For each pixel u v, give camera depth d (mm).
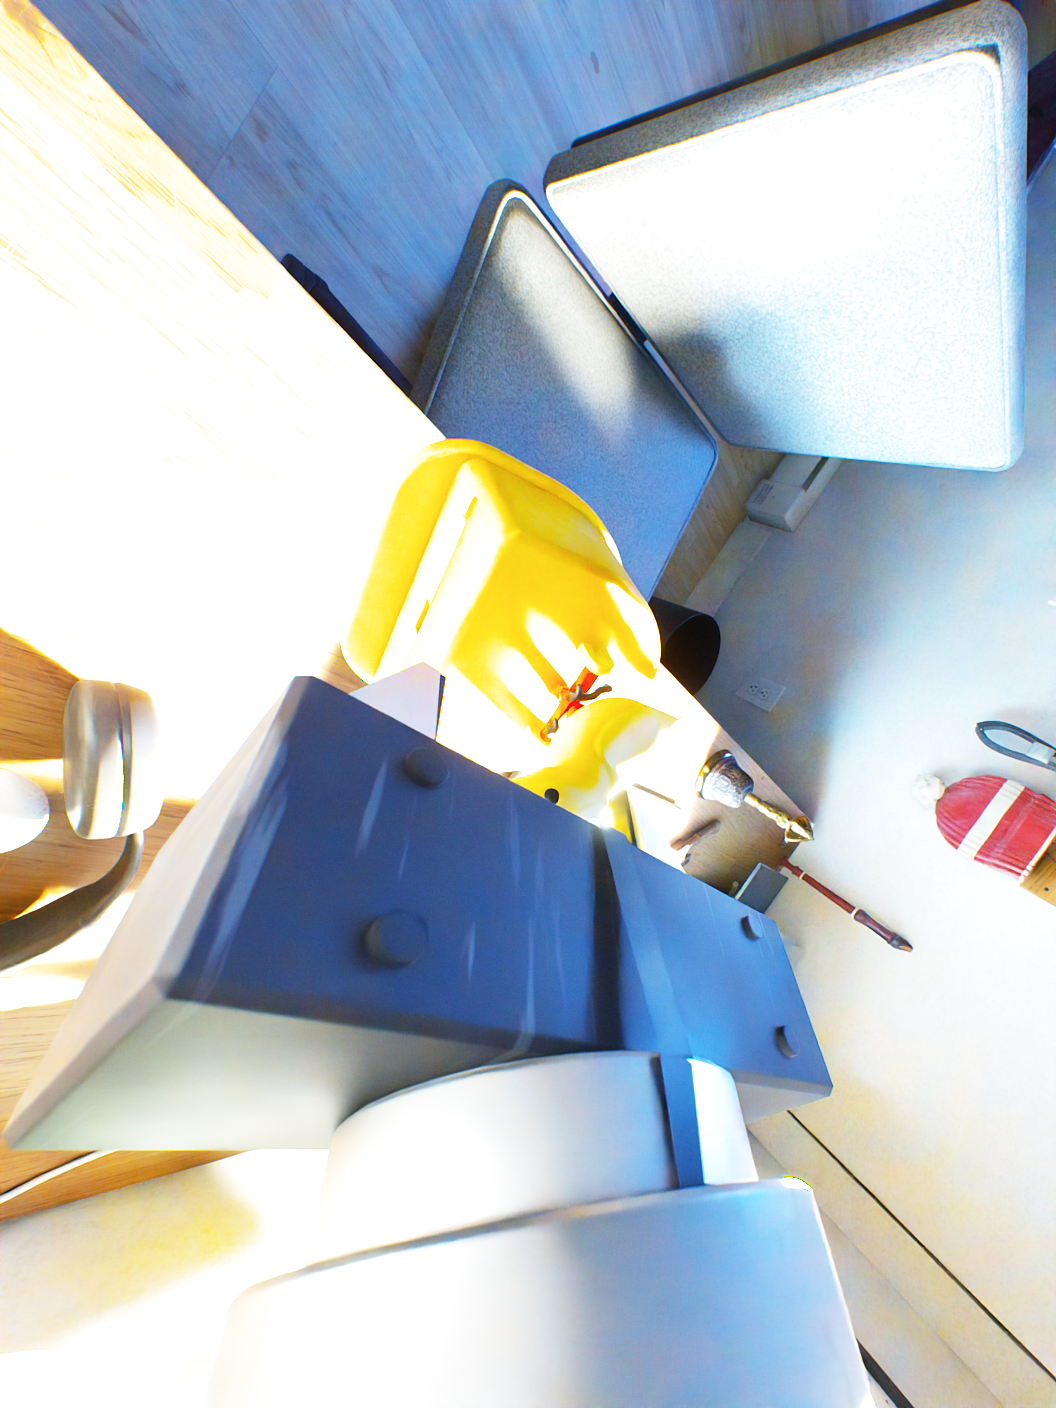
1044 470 1324
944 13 310
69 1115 57
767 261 481
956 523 1389
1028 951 1075
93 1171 426
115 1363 381
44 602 255
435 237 854
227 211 234
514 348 593
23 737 273
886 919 1208
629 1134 63
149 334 236
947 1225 1016
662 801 727
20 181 198
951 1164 1038
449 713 171
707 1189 57
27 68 188
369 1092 67
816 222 424
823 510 1586
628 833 155
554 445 681
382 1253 50
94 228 214
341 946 54
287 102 689
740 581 1653
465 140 822
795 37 1080
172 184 221
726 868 1062
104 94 201
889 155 362
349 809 63
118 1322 399
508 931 71
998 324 458
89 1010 58
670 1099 68
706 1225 54
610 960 84
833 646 1451
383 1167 62
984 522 1356
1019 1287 949
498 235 542
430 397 571
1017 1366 924
